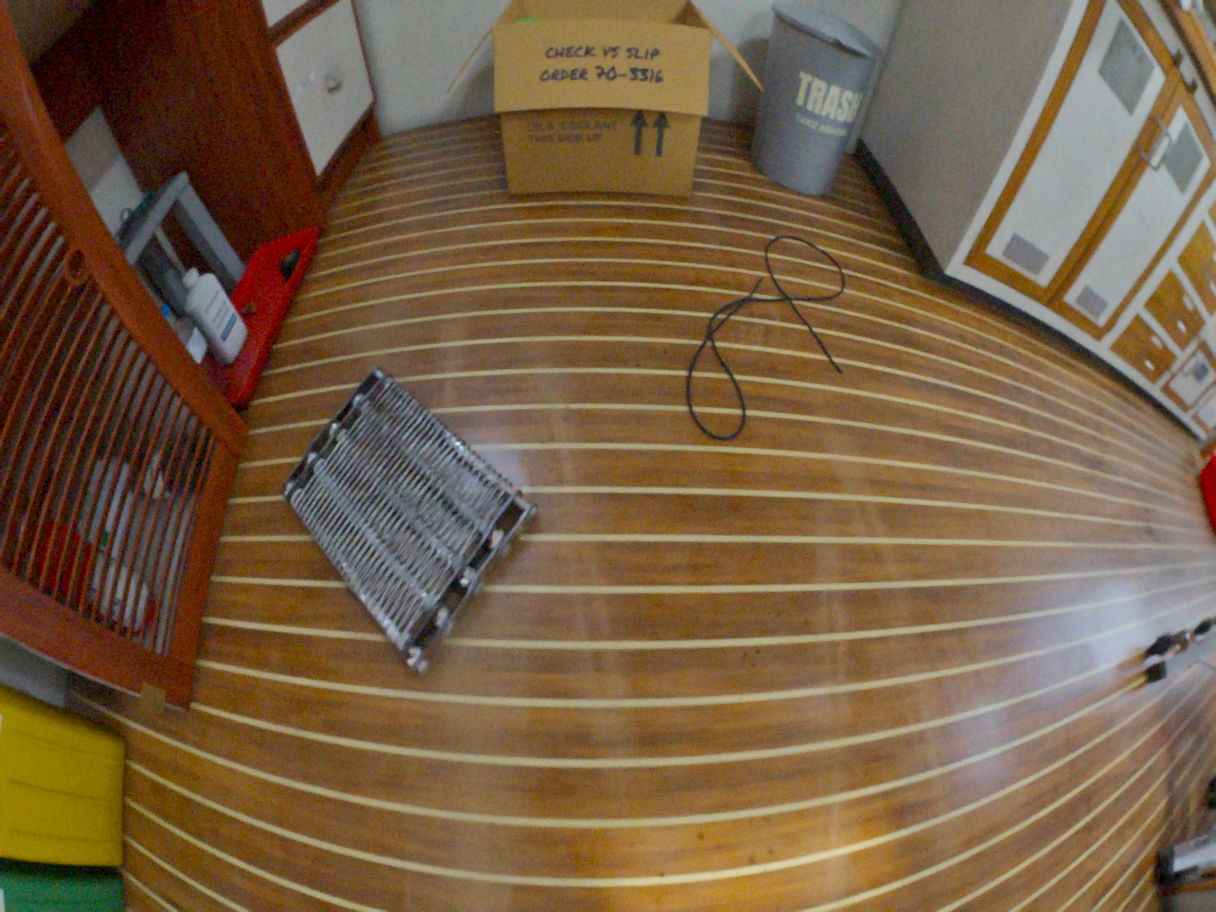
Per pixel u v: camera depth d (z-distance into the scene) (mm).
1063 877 386
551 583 537
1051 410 704
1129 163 298
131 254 396
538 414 615
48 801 219
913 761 470
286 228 743
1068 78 269
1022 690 496
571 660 508
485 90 895
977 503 600
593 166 760
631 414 618
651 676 505
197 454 478
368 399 595
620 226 766
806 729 486
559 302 689
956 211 640
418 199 807
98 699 427
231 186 606
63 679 412
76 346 227
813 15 550
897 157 792
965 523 586
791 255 766
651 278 716
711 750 479
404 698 485
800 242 785
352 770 452
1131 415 774
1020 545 579
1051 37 240
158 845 374
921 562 561
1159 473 708
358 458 561
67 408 229
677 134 699
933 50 541
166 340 383
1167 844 345
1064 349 805
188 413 450
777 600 537
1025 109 371
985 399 684
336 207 819
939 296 779
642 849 441
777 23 603
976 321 769
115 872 335
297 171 641
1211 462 661
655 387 635
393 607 494
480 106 932
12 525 157
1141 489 667
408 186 830
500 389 628
